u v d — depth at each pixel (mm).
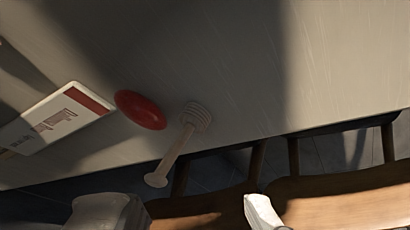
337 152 1022
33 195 389
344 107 168
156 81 139
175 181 519
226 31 116
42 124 160
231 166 1035
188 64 131
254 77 141
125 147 195
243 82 144
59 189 424
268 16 111
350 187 403
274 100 158
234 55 127
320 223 380
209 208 445
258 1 105
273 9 108
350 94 157
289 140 488
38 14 104
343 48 128
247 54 127
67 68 128
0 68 126
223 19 111
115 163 215
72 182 445
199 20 111
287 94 154
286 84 147
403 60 136
